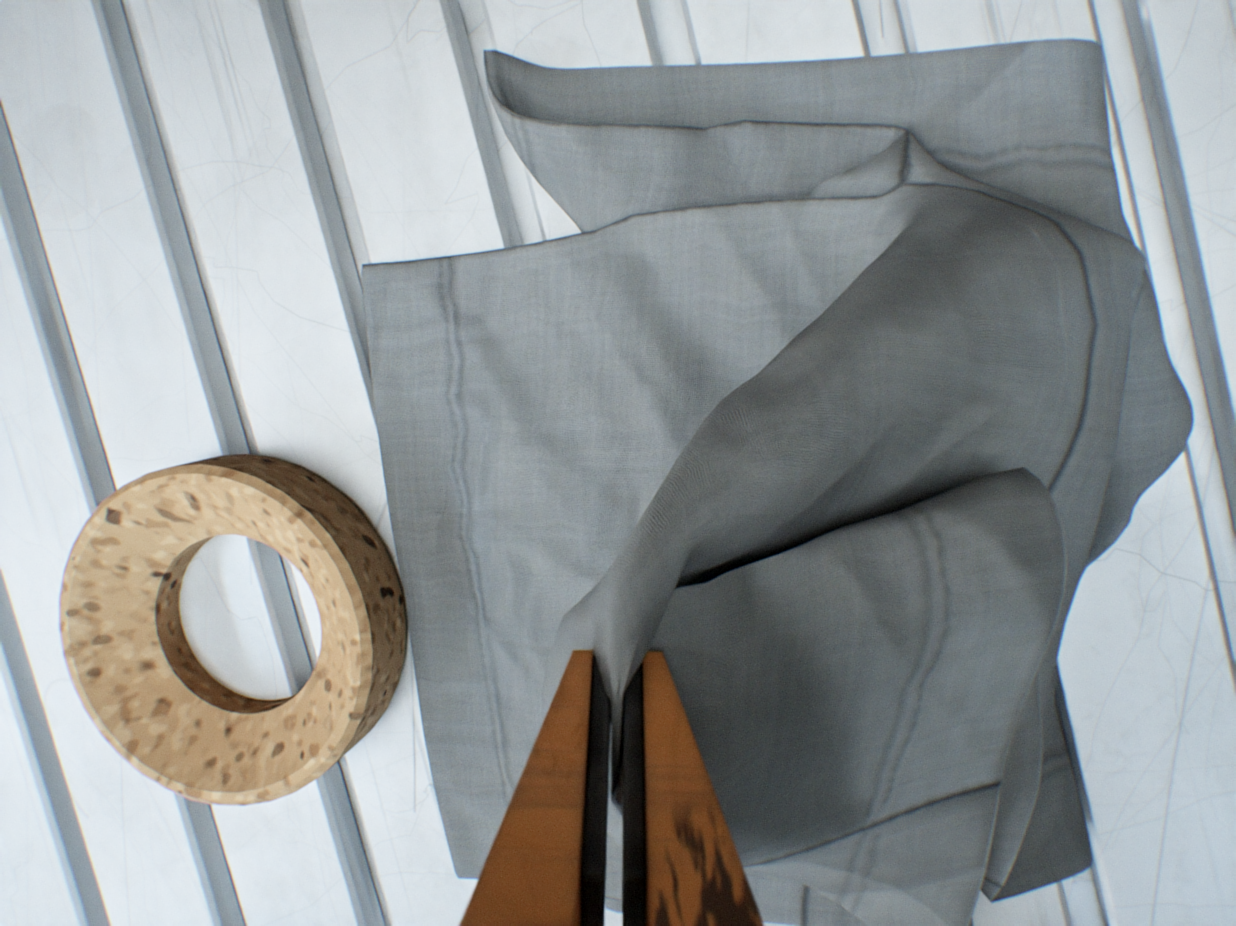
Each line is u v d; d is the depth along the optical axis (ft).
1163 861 0.774
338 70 0.836
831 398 0.451
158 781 0.875
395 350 0.850
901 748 0.491
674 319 0.746
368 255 0.854
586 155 0.741
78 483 0.947
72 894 1.015
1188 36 0.697
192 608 0.937
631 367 0.758
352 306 0.871
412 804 0.913
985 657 0.476
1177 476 0.736
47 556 0.965
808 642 0.418
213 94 0.864
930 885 0.618
